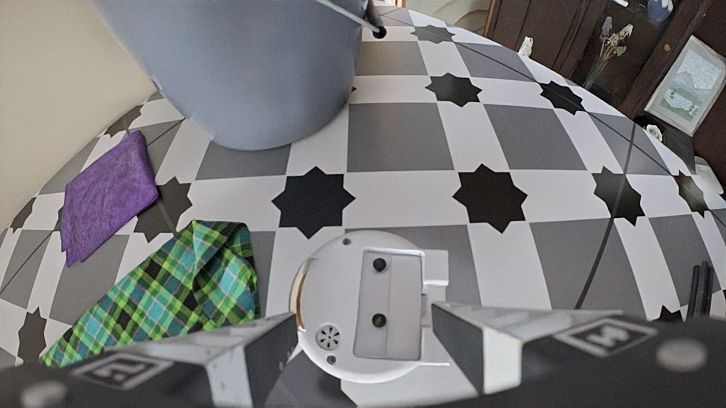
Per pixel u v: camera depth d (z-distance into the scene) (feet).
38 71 0.693
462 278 0.718
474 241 0.774
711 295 0.542
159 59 0.527
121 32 0.455
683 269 0.668
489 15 4.818
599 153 0.954
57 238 0.792
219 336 0.263
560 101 1.127
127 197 0.857
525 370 0.167
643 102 2.665
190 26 0.459
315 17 0.579
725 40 1.772
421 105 1.086
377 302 0.565
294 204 0.852
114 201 0.851
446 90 1.142
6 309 0.602
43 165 0.917
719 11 1.622
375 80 1.184
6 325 0.567
